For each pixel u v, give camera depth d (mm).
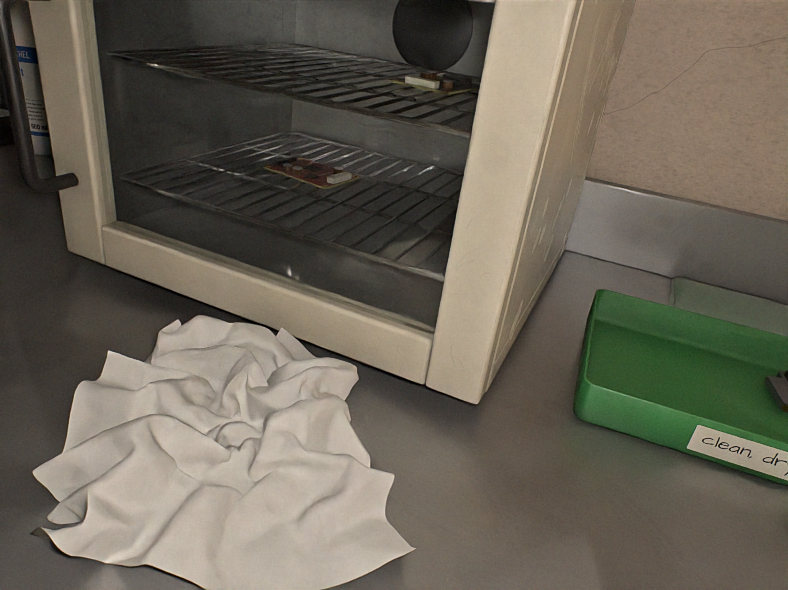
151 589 239
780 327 507
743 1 508
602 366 428
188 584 243
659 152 581
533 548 280
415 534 279
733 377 437
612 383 410
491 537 283
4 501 267
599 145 601
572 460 338
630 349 455
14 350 365
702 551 291
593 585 266
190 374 341
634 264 605
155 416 280
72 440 294
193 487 267
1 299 414
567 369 423
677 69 547
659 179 591
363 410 355
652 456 350
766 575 283
